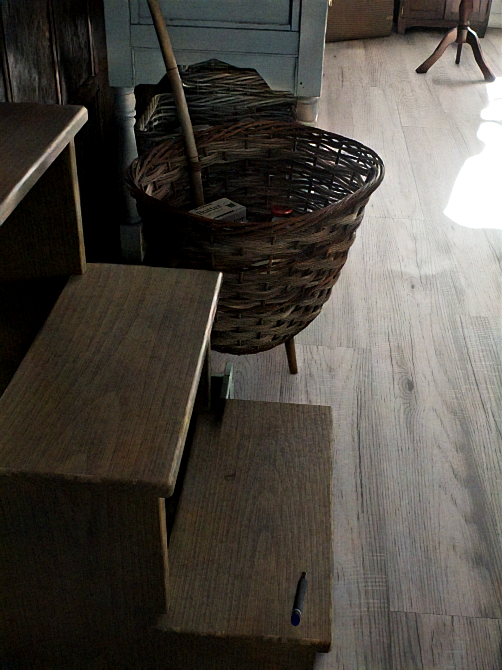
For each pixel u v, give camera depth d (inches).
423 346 68.70
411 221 90.33
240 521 39.21
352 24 164.38
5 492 30.97
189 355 35.89
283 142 66.07
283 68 68.21
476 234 88.01
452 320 72.46
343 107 126.07
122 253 79.63
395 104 128.41
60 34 63.08
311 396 62.25
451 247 85.07
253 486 41.31
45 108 37.60
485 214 92.68
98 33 75.86
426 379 64.61
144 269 42.56
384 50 159.72
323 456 43.43
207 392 45.62
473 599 46.21
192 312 39.01
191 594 35.40
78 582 33.73
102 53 77.94
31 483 29.43
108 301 39.65
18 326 44.06
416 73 145.37
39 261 41.59
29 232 40.67
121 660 36.72
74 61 68.57
